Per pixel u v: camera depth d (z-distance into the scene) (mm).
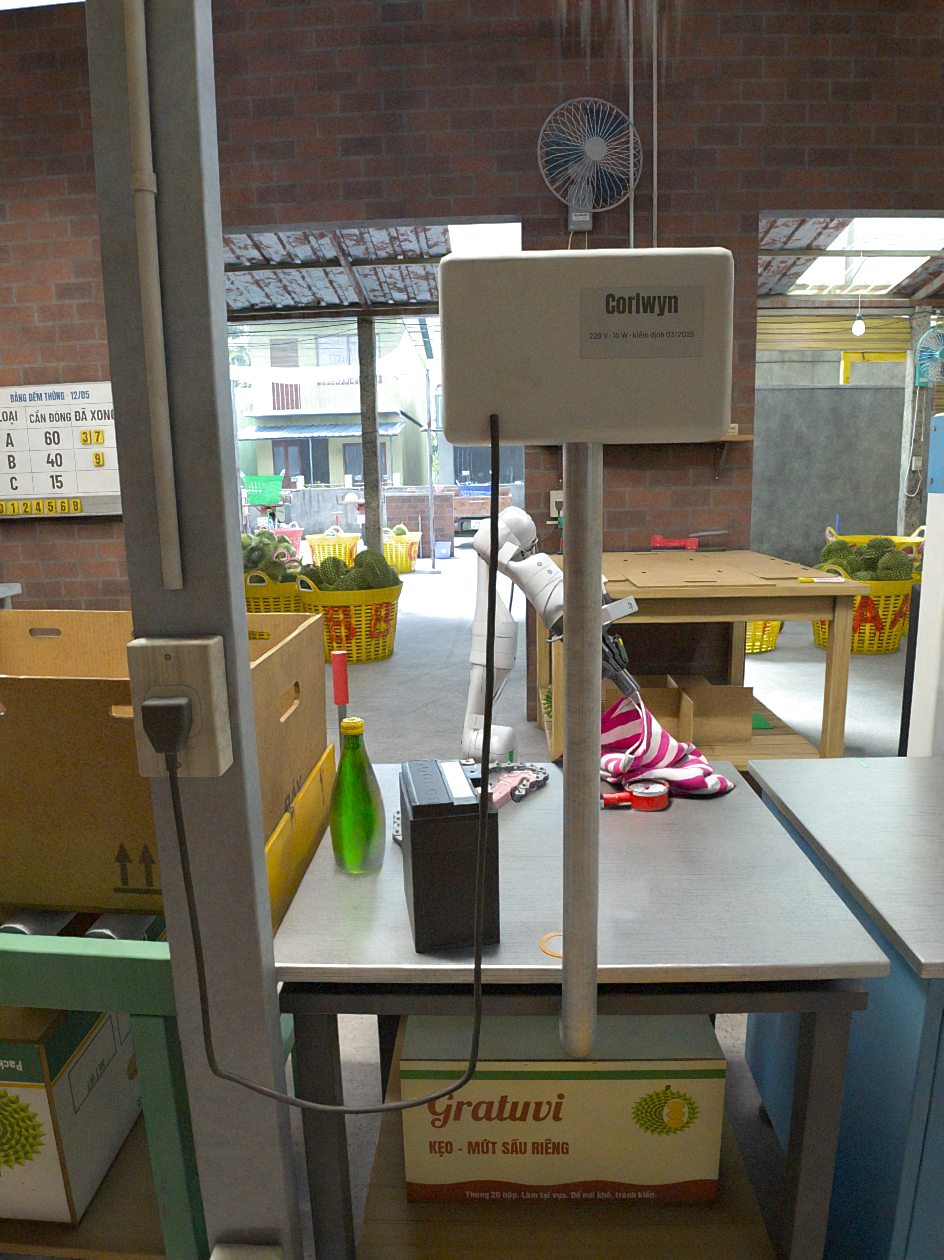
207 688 644
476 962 660
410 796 795
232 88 3276
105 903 860
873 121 3211
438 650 5357
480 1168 978
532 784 1214
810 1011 790
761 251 5910
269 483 13229
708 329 574
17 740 829
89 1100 980
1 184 3376
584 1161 971
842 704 2458
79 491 3602
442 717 3840
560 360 582
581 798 665
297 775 1073
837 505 8127
